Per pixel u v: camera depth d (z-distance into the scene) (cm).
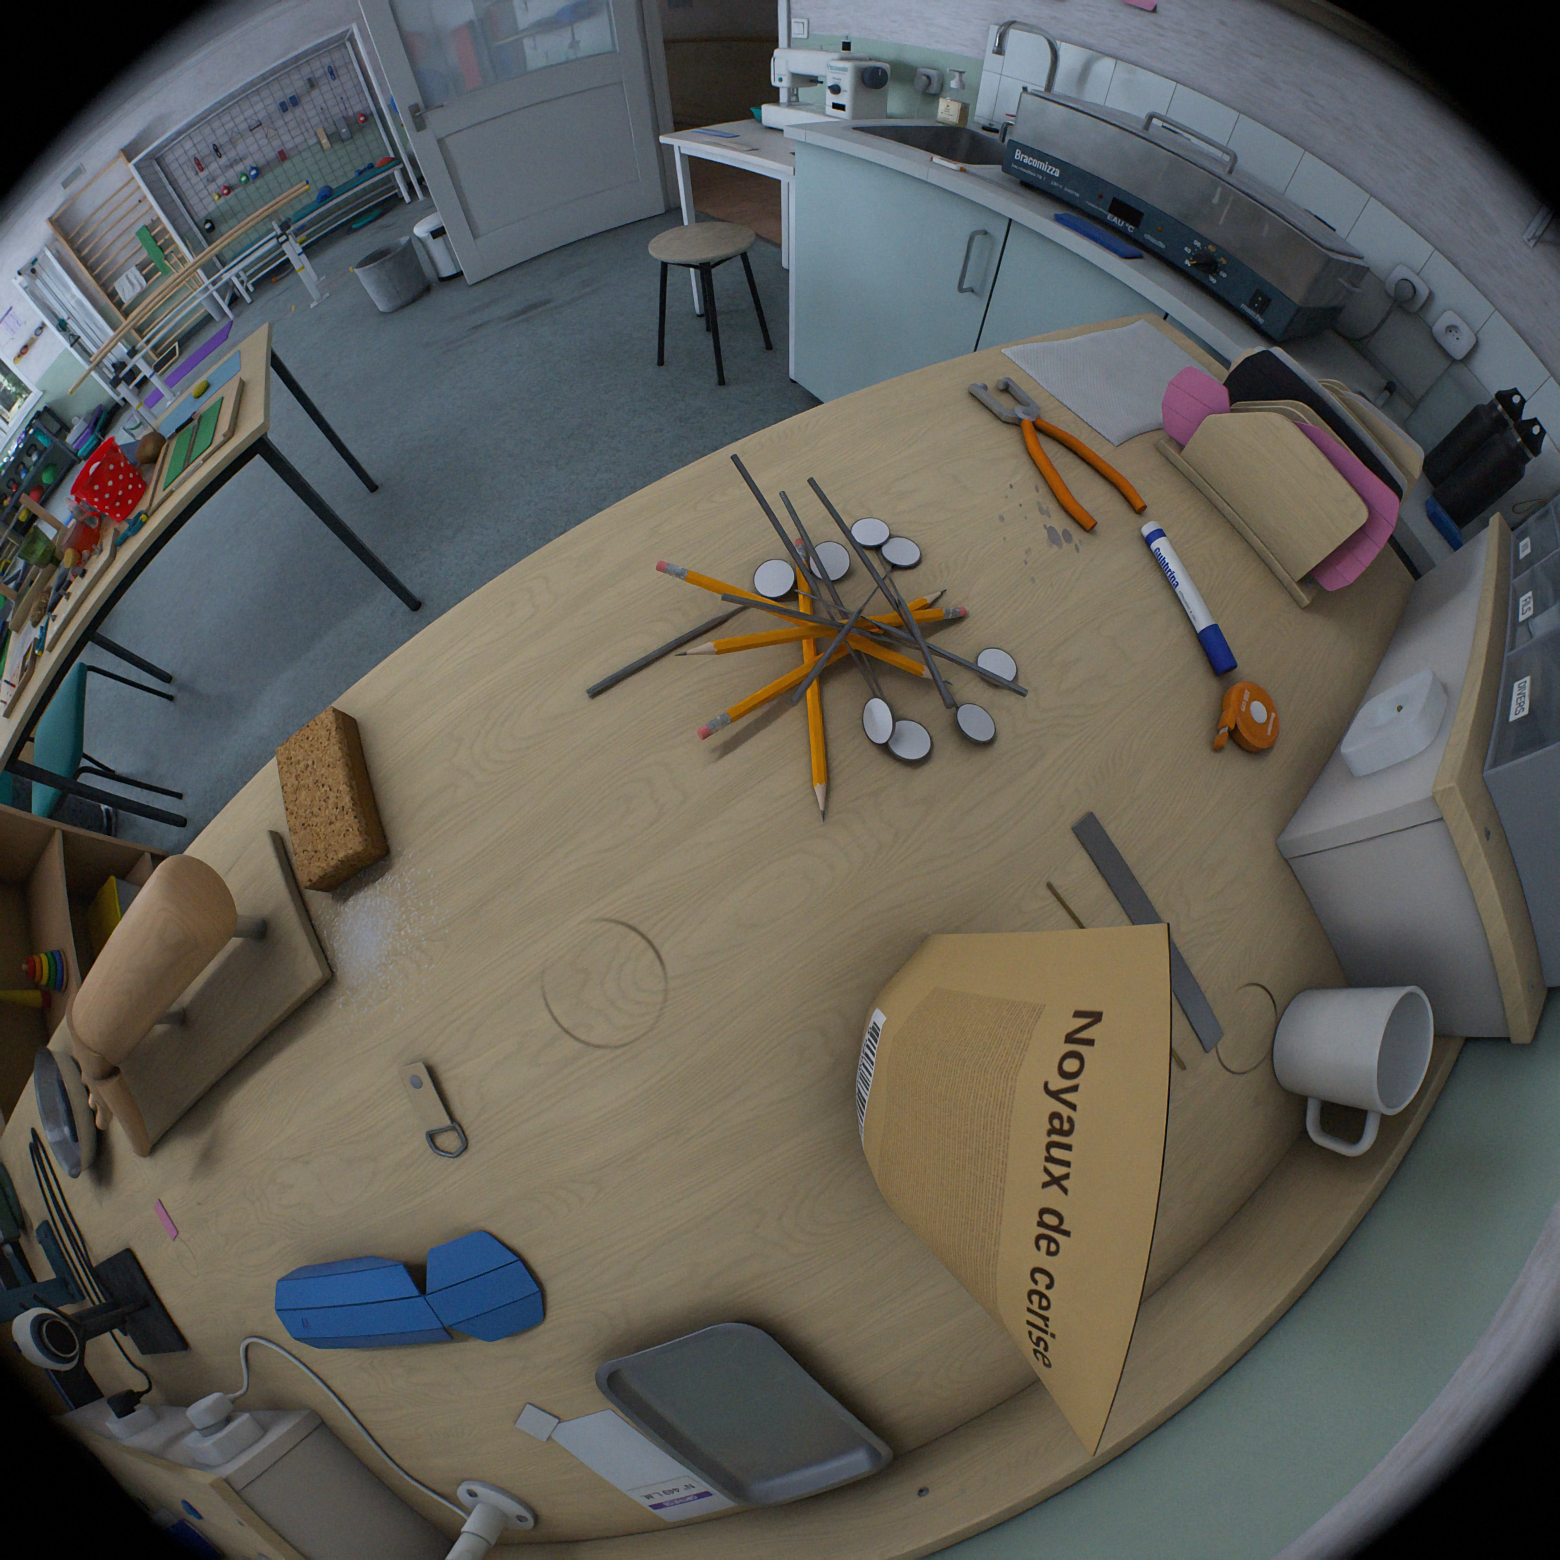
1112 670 34.1
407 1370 21.4
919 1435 20.8
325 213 248.0
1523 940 12.8
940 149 77.2
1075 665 34.2
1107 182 45.1
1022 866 31.0
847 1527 14.7
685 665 34.5
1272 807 31.5
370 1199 25.6
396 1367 21.4
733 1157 27.2
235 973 27.9
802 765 32.8
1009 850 31.3
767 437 39.6
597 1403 21.9
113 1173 22.8
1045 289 64.7
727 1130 27.6
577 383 158.7
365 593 138.6
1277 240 32.3
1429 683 20.7
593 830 32.0
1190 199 37.6
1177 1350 17.1
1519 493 30.2
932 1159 15.7
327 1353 20.9
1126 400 41.8
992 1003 16.0
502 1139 27.3
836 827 31.8
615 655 34.8
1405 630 33.1
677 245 114.8
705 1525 17.4
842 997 29.4
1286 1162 24.0
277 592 141.6
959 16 46.4
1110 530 37.3
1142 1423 13.5
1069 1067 11.5
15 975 55.3
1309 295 35.0
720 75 210.5
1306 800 30.9
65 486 211.4
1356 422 26.5
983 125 74.0
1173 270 50.2
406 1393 20.6
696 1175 26.9
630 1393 21.6
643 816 32.2
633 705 33.9
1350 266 30.5
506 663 34.9
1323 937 28.8
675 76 229.9
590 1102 28.0
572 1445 20.3
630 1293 24.7
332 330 194.0
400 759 33.4
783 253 172.3
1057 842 31.3
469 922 30.7
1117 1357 7.3
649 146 160.1
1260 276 38.9
